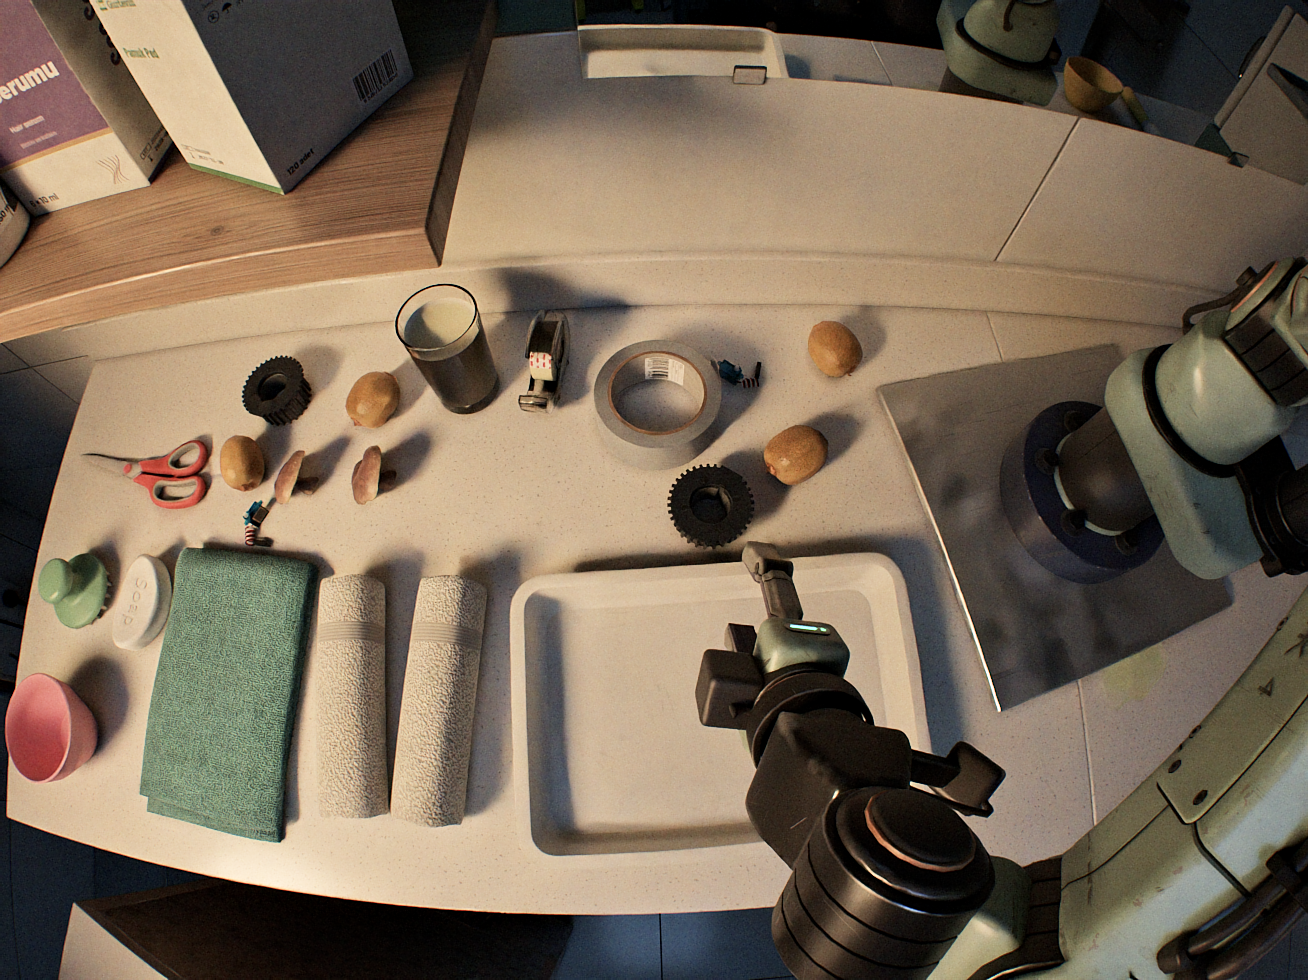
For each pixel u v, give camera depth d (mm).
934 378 600
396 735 490
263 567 516
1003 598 518
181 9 161
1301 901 71
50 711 464
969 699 497
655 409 599
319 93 242
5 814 921
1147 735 476
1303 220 453
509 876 450
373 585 498
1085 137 427
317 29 220
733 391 606
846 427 592
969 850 132
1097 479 456
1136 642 498
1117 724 481
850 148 467
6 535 1057
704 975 1139
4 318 247
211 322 608
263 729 469
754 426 592
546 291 616
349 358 626
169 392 618
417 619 483
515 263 580
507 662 514
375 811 432
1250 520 345
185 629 497
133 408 612
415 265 264
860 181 500
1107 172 458
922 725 457
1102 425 446
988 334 635
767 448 552
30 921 890
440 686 455
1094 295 606
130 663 506
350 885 442
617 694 500
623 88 417
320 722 448
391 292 599
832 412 598
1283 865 77
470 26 310
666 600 527
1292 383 273
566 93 418
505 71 396
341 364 624
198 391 617
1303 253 496
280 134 236
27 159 231
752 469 576
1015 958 110
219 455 587
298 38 214
